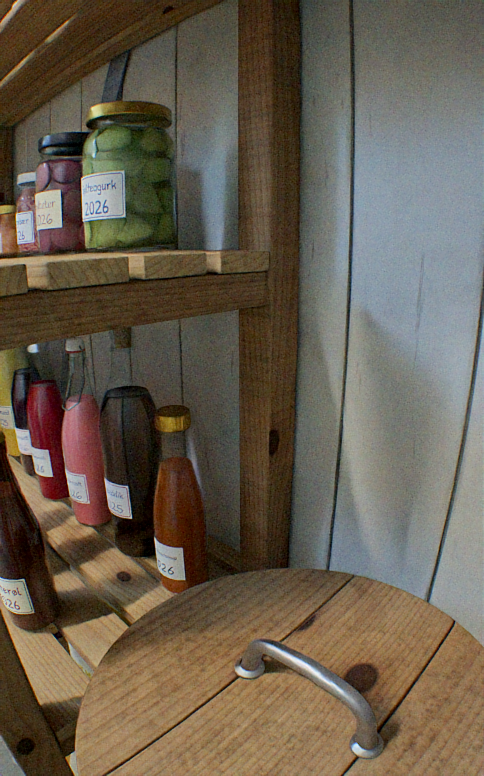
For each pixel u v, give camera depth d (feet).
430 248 1.126
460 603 1.290
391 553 1.436
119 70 1.762
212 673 0.946
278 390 1.463
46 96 2.163
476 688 0.858
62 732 1.093
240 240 1.366
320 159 1.272
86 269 0.905
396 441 1.337
